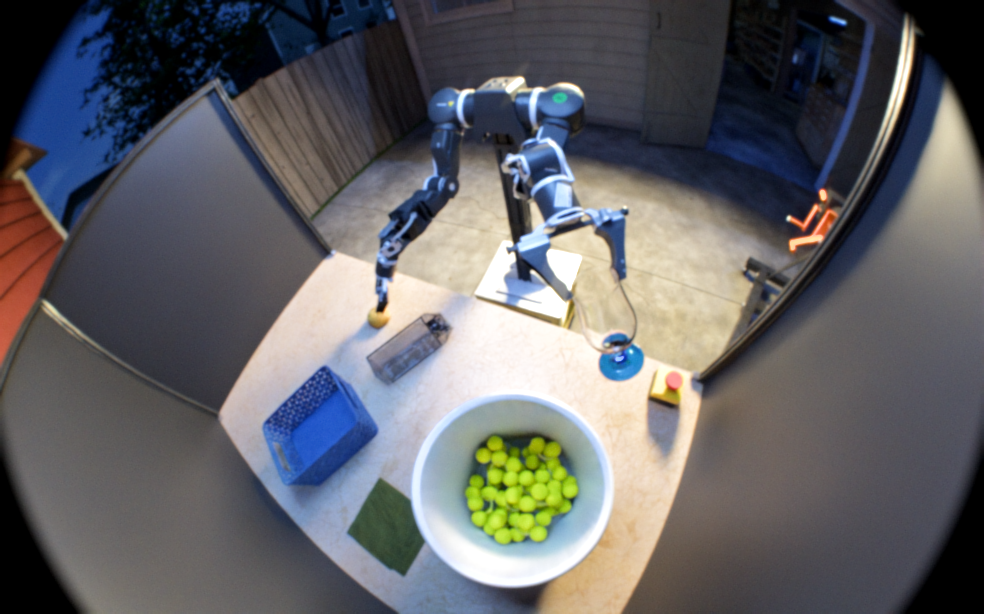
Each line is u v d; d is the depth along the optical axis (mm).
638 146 2470
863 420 117
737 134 2489
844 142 1212
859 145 1068
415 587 470
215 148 561
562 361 709
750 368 396
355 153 2902
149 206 436
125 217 373
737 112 2844
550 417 444
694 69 1700
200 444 542
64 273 212
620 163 2340
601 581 427
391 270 733
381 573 492
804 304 274
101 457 176
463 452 509
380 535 541
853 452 115
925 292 61
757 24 3308
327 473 620
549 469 533
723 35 1323
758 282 1338
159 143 394
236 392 826
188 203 549
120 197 340
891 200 100
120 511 143
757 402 336
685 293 1565
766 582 133
